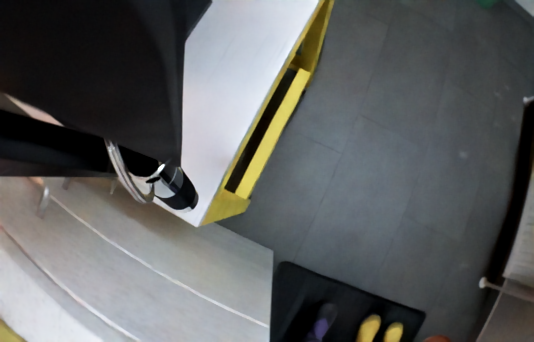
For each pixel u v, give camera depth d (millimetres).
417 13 1057
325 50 1048
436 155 983
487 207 947
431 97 1010
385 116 1009
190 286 329
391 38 1046
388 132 1002
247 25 378
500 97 995
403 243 953
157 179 78
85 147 62
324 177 993
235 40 375
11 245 176
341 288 940
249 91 365
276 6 380
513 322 675
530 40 1025
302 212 983
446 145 986
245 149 1016
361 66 1035
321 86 1032
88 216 364
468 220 948
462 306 903
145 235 431
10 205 234
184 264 396
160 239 453
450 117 997
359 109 1017
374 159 993
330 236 969
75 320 153
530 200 768
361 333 872
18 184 297
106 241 322
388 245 955
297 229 977
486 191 955
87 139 63
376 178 985
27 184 319
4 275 159
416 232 955
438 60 1027
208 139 360
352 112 1016
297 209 985
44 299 155
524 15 1022
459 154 979
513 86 1000
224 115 363
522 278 664
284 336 925
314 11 388
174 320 232
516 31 1034
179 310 255
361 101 1019
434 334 897
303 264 962
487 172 963
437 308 911
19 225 214
